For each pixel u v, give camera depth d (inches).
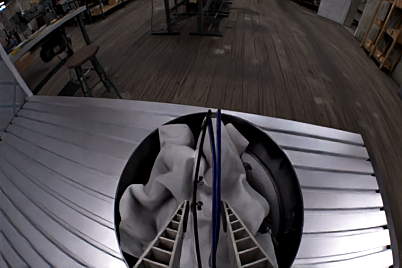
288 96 57.55
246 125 10.56
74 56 39.12
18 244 6.62
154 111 14.57
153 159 11.19
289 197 8.65
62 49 48.47
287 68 69.33
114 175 11.00
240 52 76.46
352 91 62.19
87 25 140.81
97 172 11.54
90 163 11.46
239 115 14.12
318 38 100.17
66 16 39.55
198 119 11.15
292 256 5.89
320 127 13.28
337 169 10.76
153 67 69.71
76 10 42.91
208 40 84.81
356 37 123.74
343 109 54.29
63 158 12.17
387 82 73.33
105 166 11.36
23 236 7.45
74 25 159.02
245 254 2.89
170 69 67.95
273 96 57.33
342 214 8.66
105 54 83.67
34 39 30.20
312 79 65.26
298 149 12.24
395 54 72.92
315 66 72.77
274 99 56.39
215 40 84.77
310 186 10.20
